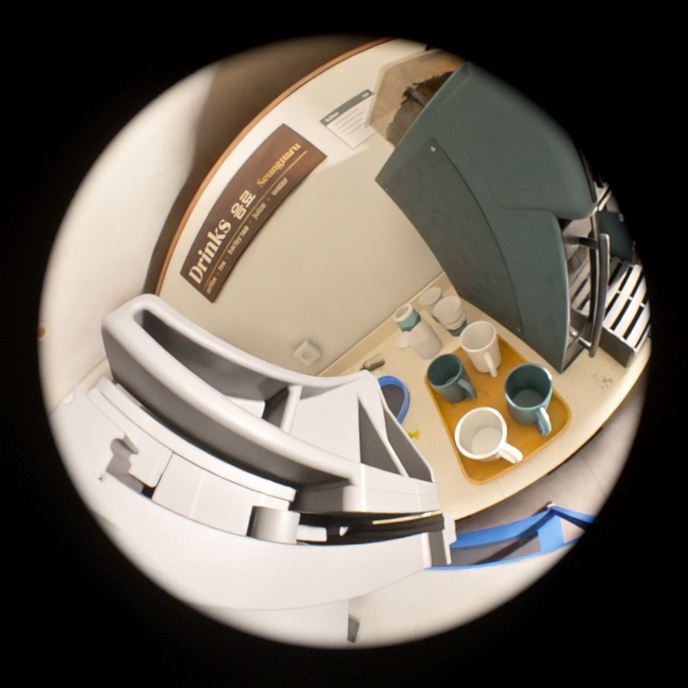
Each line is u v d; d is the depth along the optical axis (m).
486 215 0.163
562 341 0.153
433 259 0.564
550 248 0.102
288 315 0.663
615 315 0.097
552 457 0.138
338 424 0.063
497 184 0.108
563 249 0.089
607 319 0.111
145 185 0.348
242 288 0.599
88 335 0.439
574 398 0.152
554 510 0.229
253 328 0.686
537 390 0.210
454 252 0.328
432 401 0.396
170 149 0.313
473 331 0.342
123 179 0.226
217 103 0.271
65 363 0.283
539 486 0.429
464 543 0.411
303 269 0.579
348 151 0.382
